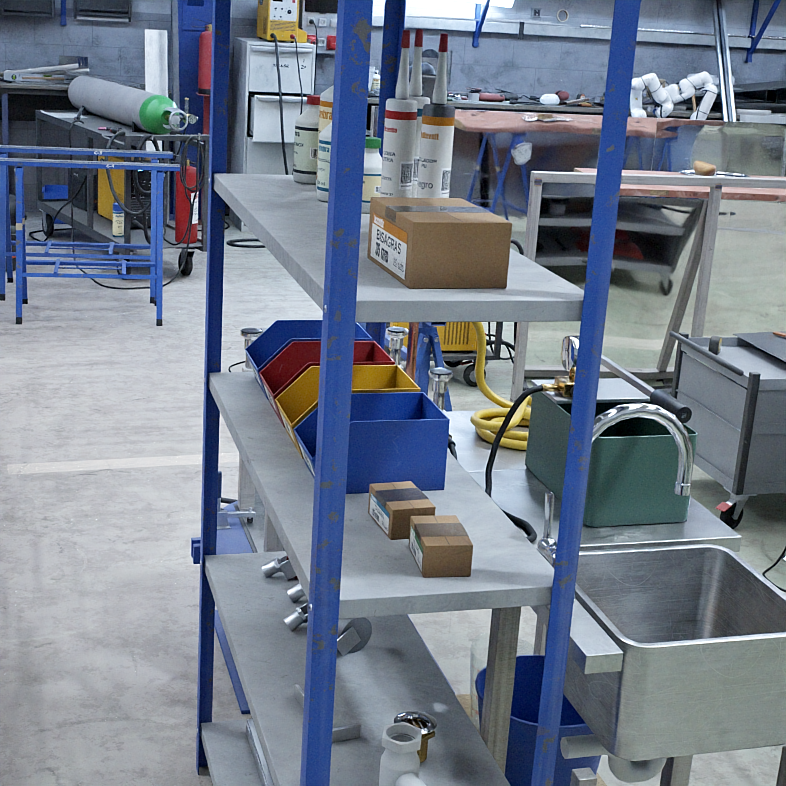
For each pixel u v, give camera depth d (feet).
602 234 5.723
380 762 6.648
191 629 12.217
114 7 30.839
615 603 7.524
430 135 6.546
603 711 6.661
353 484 7.158
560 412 8.075
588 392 5.936
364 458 7.129
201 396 18.932
